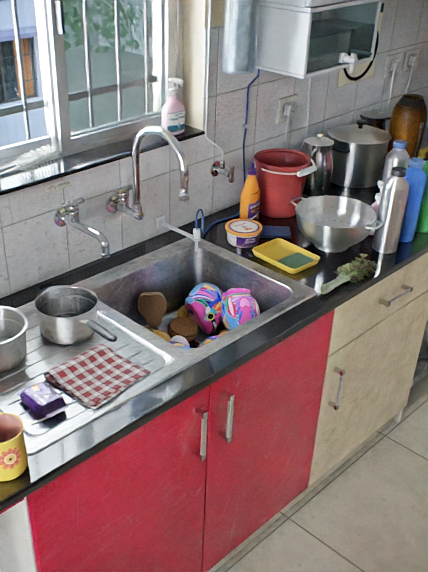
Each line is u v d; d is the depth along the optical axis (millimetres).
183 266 2175
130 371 1612
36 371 1625
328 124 2666
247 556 2227
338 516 2371
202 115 2169
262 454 2000
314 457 2274
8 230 1827
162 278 2126
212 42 2072
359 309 2071
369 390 2378
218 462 1838
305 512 2384
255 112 2337
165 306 2070
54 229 1933
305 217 2227
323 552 2244
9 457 1293
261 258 2099
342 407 2273
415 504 2420
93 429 1451
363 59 2235
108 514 1576
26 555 1508
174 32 2081
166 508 1744
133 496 1618
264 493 2114
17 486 1313
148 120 2147
